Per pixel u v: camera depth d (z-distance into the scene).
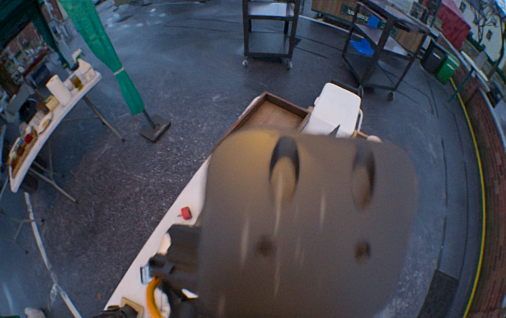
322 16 3.126
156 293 0.430
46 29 1.333
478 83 1.421
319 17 3.178
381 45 1.270
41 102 0.936
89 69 0.967
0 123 1.829
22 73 2.097
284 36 2.216
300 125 0.674
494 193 0.857
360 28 1.545
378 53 1.356
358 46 2.552
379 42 1.275
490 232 0.704
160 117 1.705
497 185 0.824
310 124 0.738
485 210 0.964
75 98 0.941
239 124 0.696
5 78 1.096
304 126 0.709
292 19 1.551
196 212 0.570
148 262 0.101
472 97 1.692
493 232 0.642
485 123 1.288
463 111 1.884
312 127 0.731
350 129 0.878
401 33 2.293
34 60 2.309
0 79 0.967
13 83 1.361
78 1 0.474
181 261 0.105
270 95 0.757
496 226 0.621
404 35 2.279
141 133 1.616
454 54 2.283
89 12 0.587
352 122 0.902
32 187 1.238
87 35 0.673
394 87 1.717
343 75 2.075
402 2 1.826
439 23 2.942
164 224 0.547
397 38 2.433
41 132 0.798
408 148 1.518
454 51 2.242
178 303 0.193
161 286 0.200
